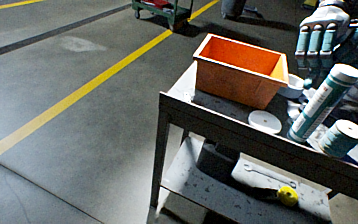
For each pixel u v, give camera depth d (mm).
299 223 985
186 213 1161
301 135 590
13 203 1075
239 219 961
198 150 1232
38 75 1895
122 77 2055
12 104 1586
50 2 3336
